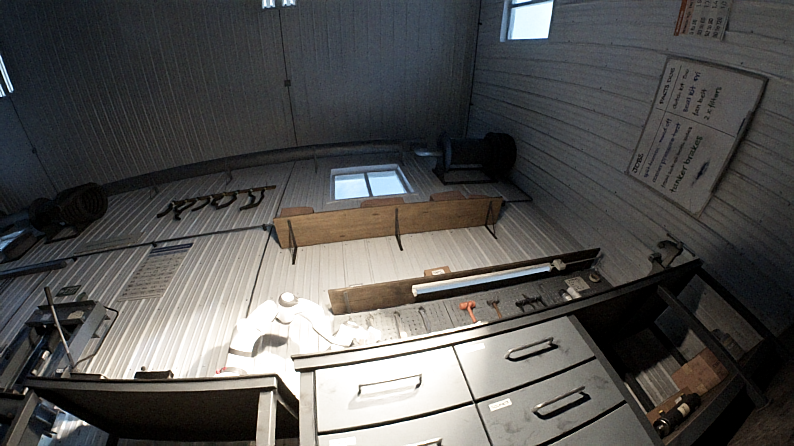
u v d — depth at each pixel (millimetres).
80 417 780
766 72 703
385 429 685
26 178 3012
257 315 1277
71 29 2059
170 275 2159
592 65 2038
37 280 1937
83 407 800
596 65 1997
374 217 2541
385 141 4346
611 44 1757
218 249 2533
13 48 1652
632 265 2067
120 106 3191
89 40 2316
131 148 3705
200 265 2324
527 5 2698
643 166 1791
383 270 2343
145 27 2609
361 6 3391
